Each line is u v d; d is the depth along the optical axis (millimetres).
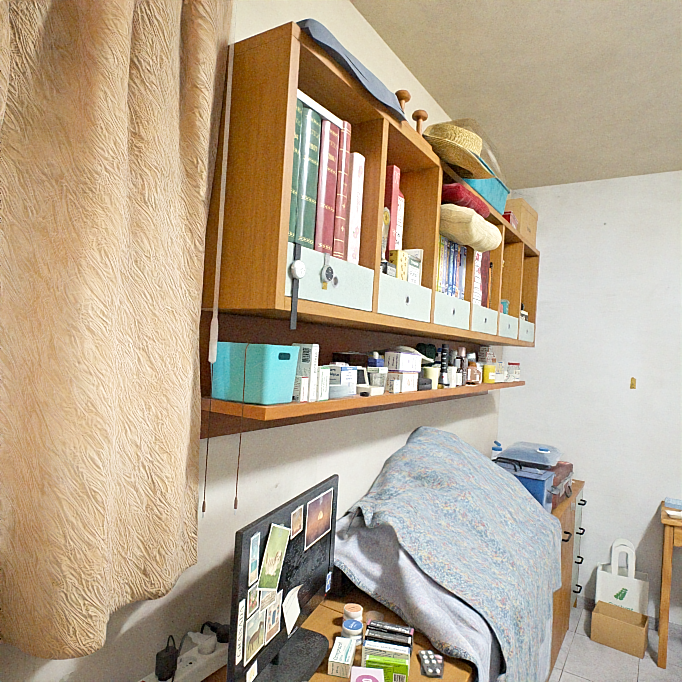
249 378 1037
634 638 2518
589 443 2990
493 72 1945
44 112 750
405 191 1640
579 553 2976
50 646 744
